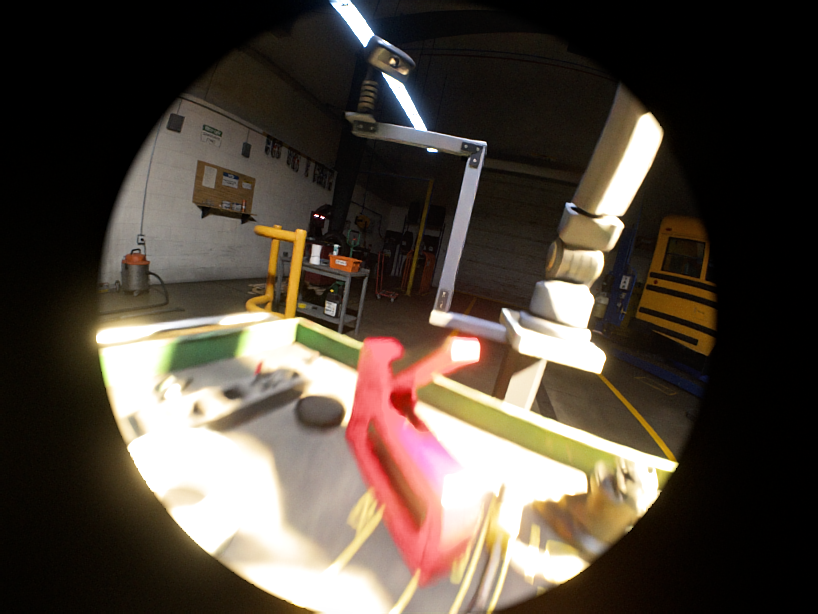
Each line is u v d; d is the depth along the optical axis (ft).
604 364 14.123
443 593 0.586
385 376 0.877
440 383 1.439
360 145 21.123
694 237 12.027
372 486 0.877
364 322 12.487
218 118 11.497
